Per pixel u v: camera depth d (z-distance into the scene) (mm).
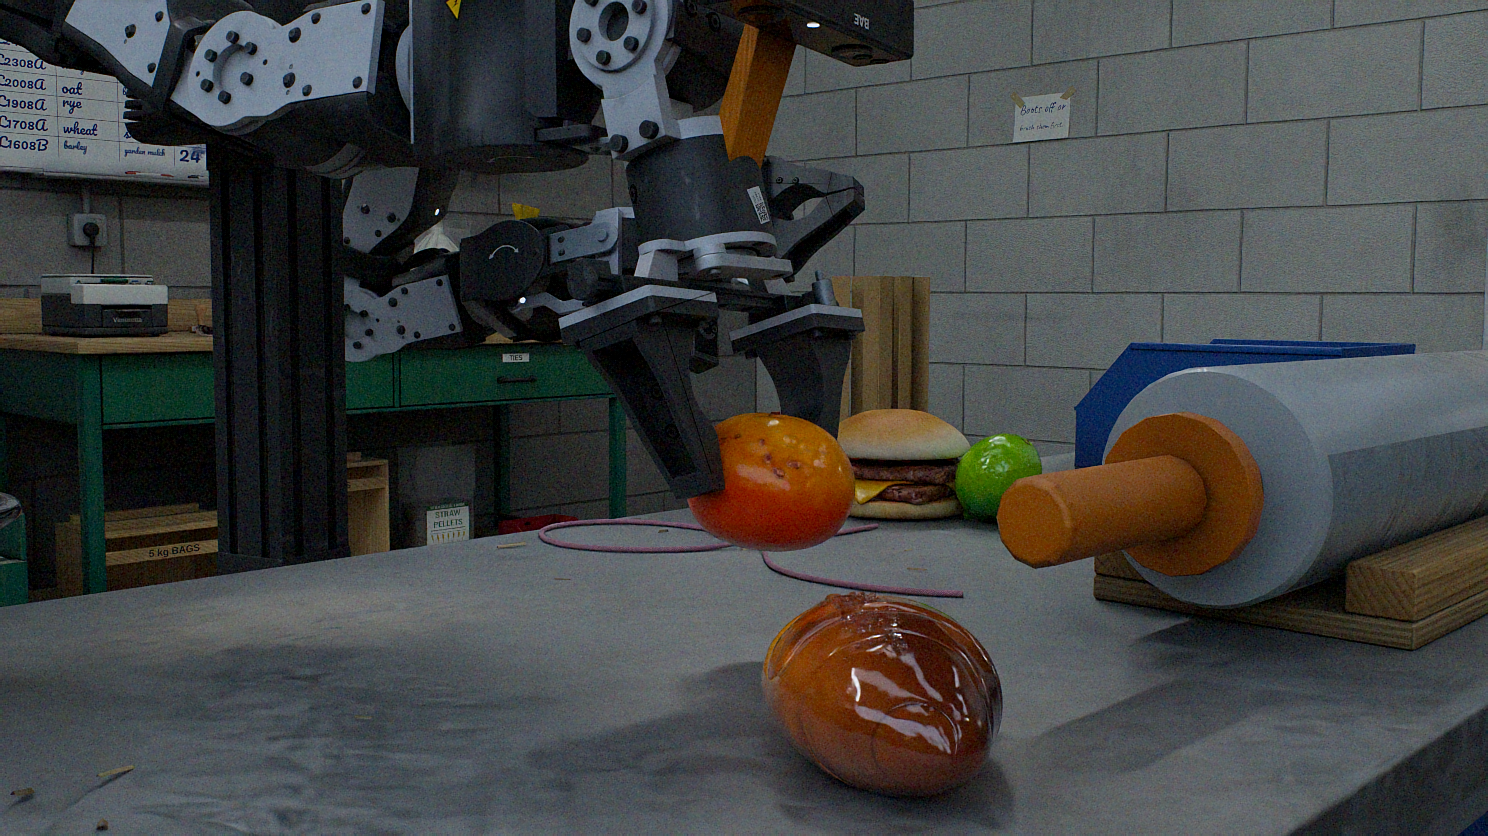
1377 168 4028
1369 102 4033
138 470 3941
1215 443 575
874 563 784
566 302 1065
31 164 3647
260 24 674
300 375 948
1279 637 618
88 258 3810
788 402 636
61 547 3505
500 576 743
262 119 669
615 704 511
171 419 3317
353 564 774
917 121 5107
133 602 676
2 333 3622
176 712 499
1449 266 3912
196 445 4057
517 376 4030
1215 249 4369
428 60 639
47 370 3334
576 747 463
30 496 3739
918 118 5104
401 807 408
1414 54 3943
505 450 4733
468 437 4731
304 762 446
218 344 955
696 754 456
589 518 5133
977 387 4995
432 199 1105
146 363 3265
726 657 579
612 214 1066
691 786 426
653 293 521
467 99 624
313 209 951
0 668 556
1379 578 600
